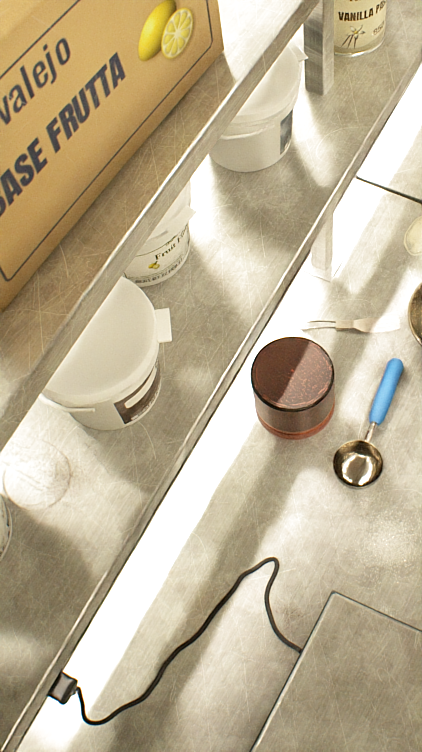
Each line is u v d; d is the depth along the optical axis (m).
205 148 0.676
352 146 1.106
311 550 1.255
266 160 1.075
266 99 0.994
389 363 1.395
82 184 0.601
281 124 1.036
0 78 0.478
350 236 1.553
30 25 0.482
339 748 1.021
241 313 0.979
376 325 1.448
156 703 1.134
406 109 1.713
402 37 1.212
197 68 0.679
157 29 0.604
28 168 0.538
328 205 1.061
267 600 1.209
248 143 1.034
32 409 0.915
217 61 0.703
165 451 0.891
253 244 1.028
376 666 1.078
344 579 1.232
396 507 1.290
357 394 1.390
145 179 0.638
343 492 1.303
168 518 1.281
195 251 1.023
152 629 1.191
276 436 1.353
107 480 0.873
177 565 1.243
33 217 0.564
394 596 1.218
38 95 0.516
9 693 0.754
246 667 1.163
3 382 0.551
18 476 0.874
